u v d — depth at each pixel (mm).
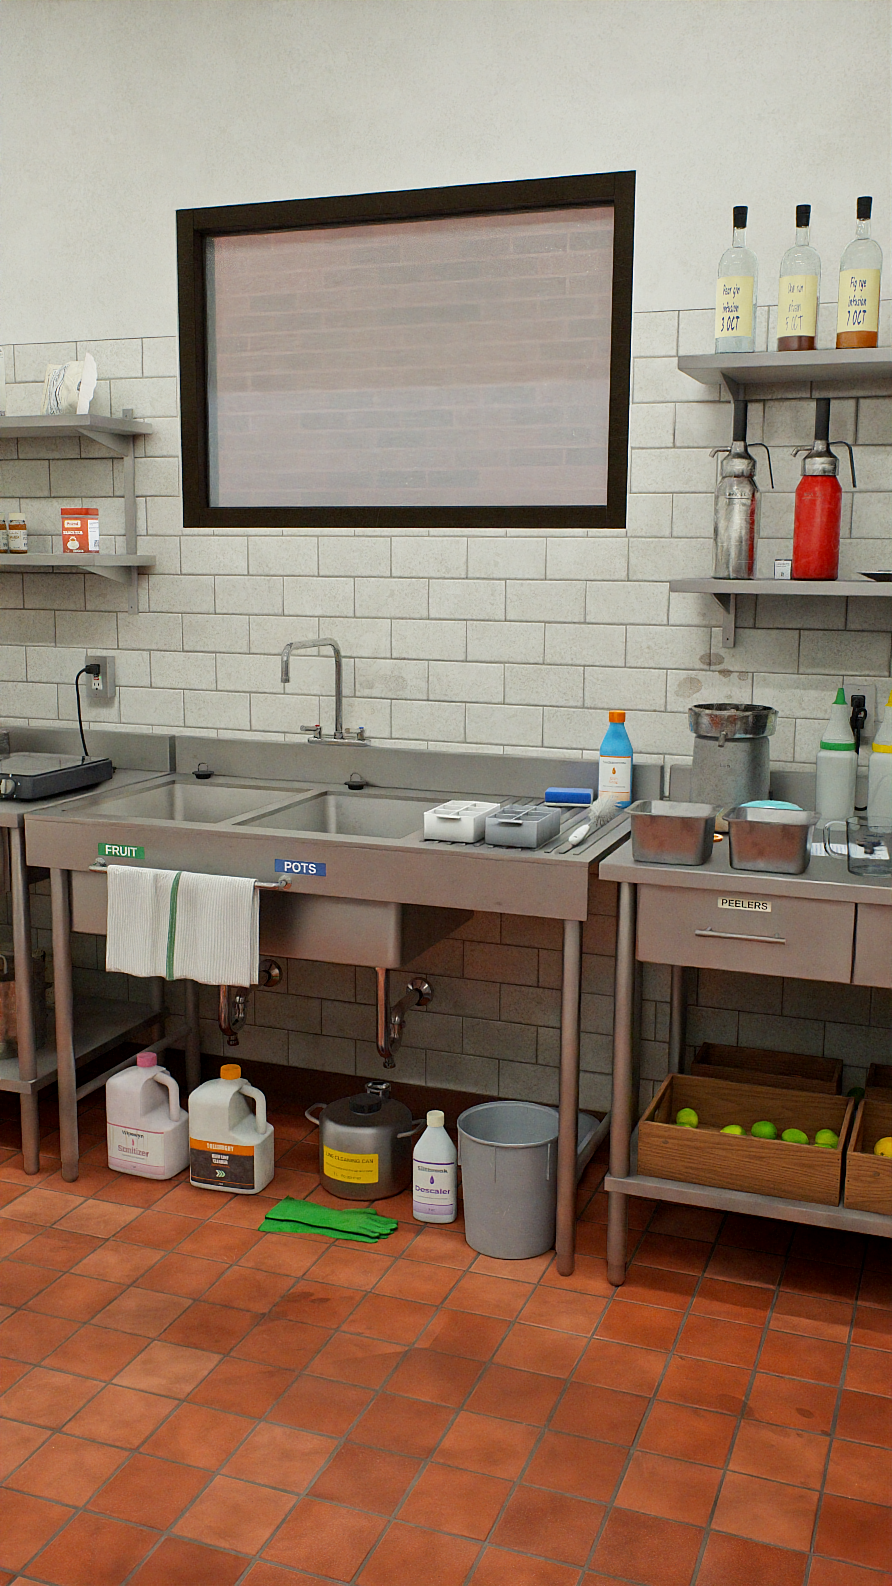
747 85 3124
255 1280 2968
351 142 3458
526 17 3268
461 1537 2203
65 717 3998
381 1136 3303
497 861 2857
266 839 3035
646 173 3227
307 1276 2987
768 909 2707
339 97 3451
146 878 3086
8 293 3857
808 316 2967
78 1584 2094
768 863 2699
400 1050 3784
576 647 3450
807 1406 2546
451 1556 2159
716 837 3004
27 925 3359
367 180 3458
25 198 3795
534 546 3449
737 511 3017
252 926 3038
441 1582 2104
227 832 3066
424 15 3349
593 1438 2451
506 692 3529
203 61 3560
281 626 3720
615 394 3330
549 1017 3619
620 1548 2178
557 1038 3620
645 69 3194
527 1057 3657
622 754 3321
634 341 3292
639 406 3310
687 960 2778
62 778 3483
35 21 3707
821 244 3119
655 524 3338
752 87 3121
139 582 3849
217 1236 3156
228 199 3592
